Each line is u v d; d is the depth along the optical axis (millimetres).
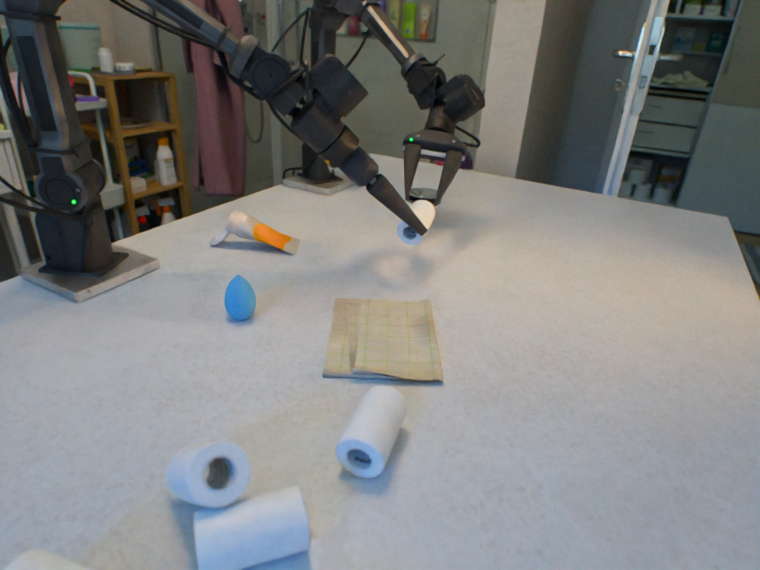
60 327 596
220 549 318
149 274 735
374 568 349
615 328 669
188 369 539
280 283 732
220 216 974
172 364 545
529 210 1120
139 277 724
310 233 919
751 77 2940
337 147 674
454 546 367
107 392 497
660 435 486
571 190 1298
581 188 2270
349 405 502
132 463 419
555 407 516
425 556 359
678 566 361
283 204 1061
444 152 881
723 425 503
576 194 1265
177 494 363
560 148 2240
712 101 3076
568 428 488
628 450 465
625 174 3739
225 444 345
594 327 668
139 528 365
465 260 847
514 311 696
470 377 554
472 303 710
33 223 1585
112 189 1799
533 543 373
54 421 457
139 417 469
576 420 500
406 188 823
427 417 492
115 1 609
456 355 591
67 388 499
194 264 774
